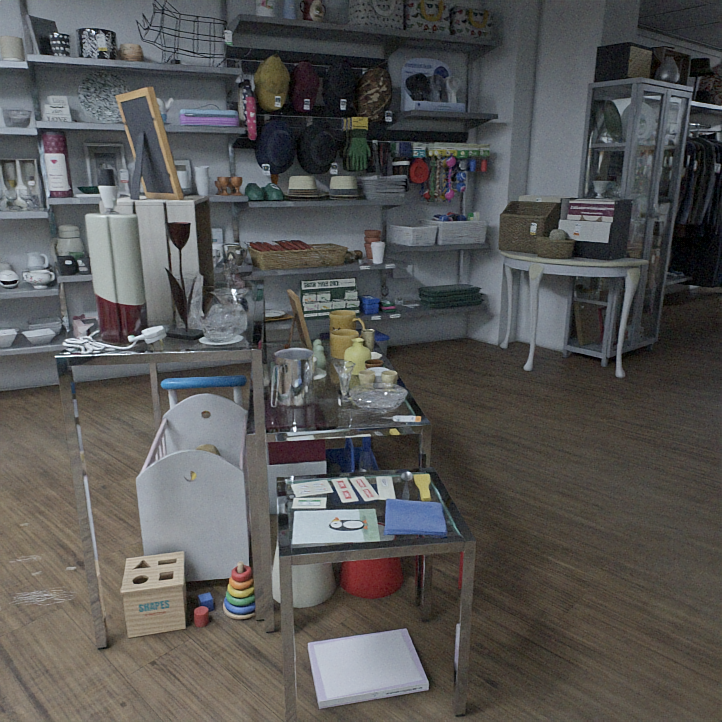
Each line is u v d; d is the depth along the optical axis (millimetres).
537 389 3563
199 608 1694
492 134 4205
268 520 1565
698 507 2295
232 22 3337
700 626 1688
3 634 1654
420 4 3635
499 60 4060
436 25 3697
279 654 1587
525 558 1987
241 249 3537
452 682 1500
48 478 2506
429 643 1625
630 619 1714
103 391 3517
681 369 3938
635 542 2075
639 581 1875
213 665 1550
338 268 3764
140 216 1589
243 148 3690
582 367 3975
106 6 3252
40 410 3231
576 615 1729
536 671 1534
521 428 3012
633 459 2684
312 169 3692
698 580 1880
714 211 5460
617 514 2247
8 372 3518
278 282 4013
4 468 2591
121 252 1414
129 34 3326
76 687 1483
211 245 2062
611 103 3803
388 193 3791
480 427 3023
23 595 1808
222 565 1824
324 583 1784
